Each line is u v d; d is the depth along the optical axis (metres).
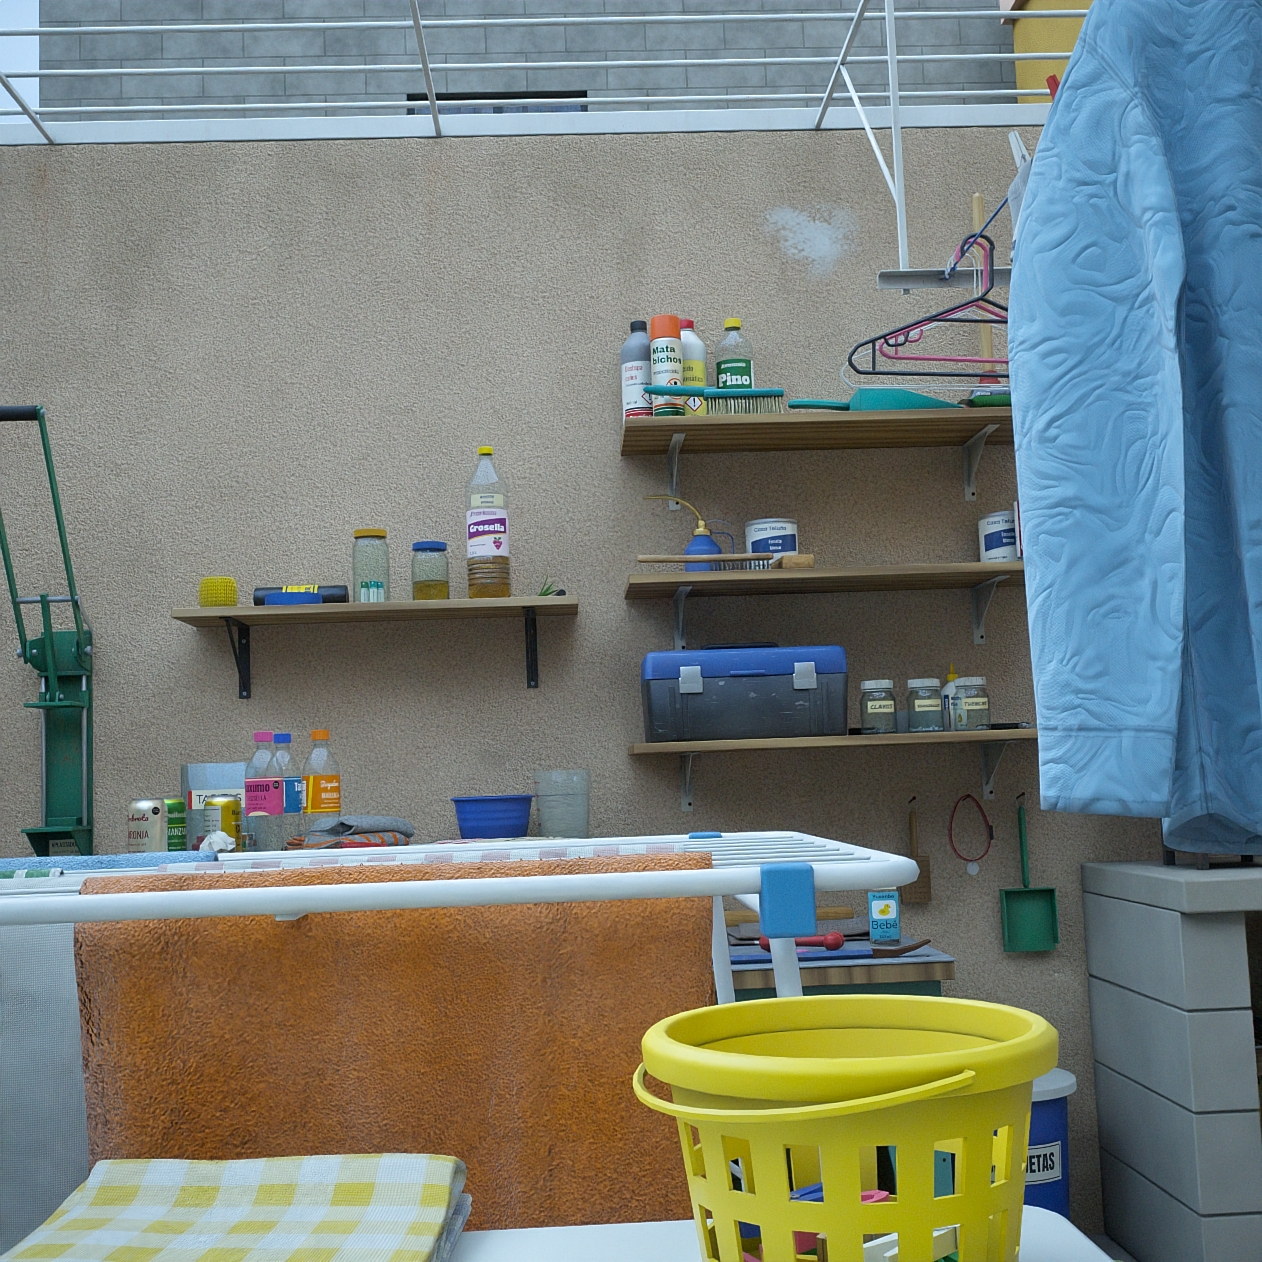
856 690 3.190
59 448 3.171
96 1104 0.910
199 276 3.219
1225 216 1.180
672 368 3.061
